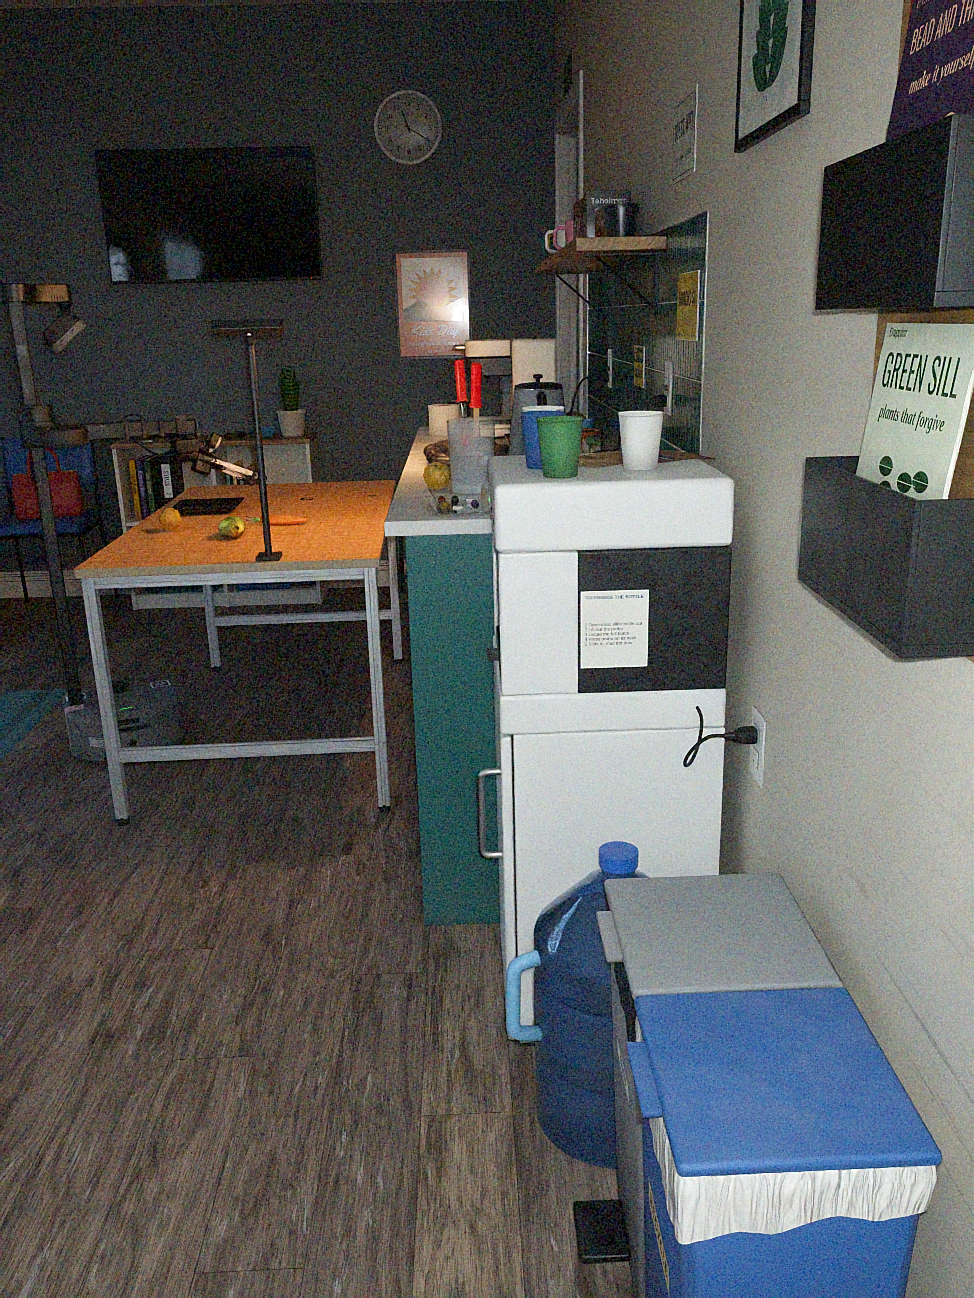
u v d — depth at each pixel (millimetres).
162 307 4904
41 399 5008
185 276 4800
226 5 4545
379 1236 1554
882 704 1183
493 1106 1804
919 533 913
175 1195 1636
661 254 2378
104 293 4876
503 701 1745
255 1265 1511
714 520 1666
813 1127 1013
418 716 2196
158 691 3405
